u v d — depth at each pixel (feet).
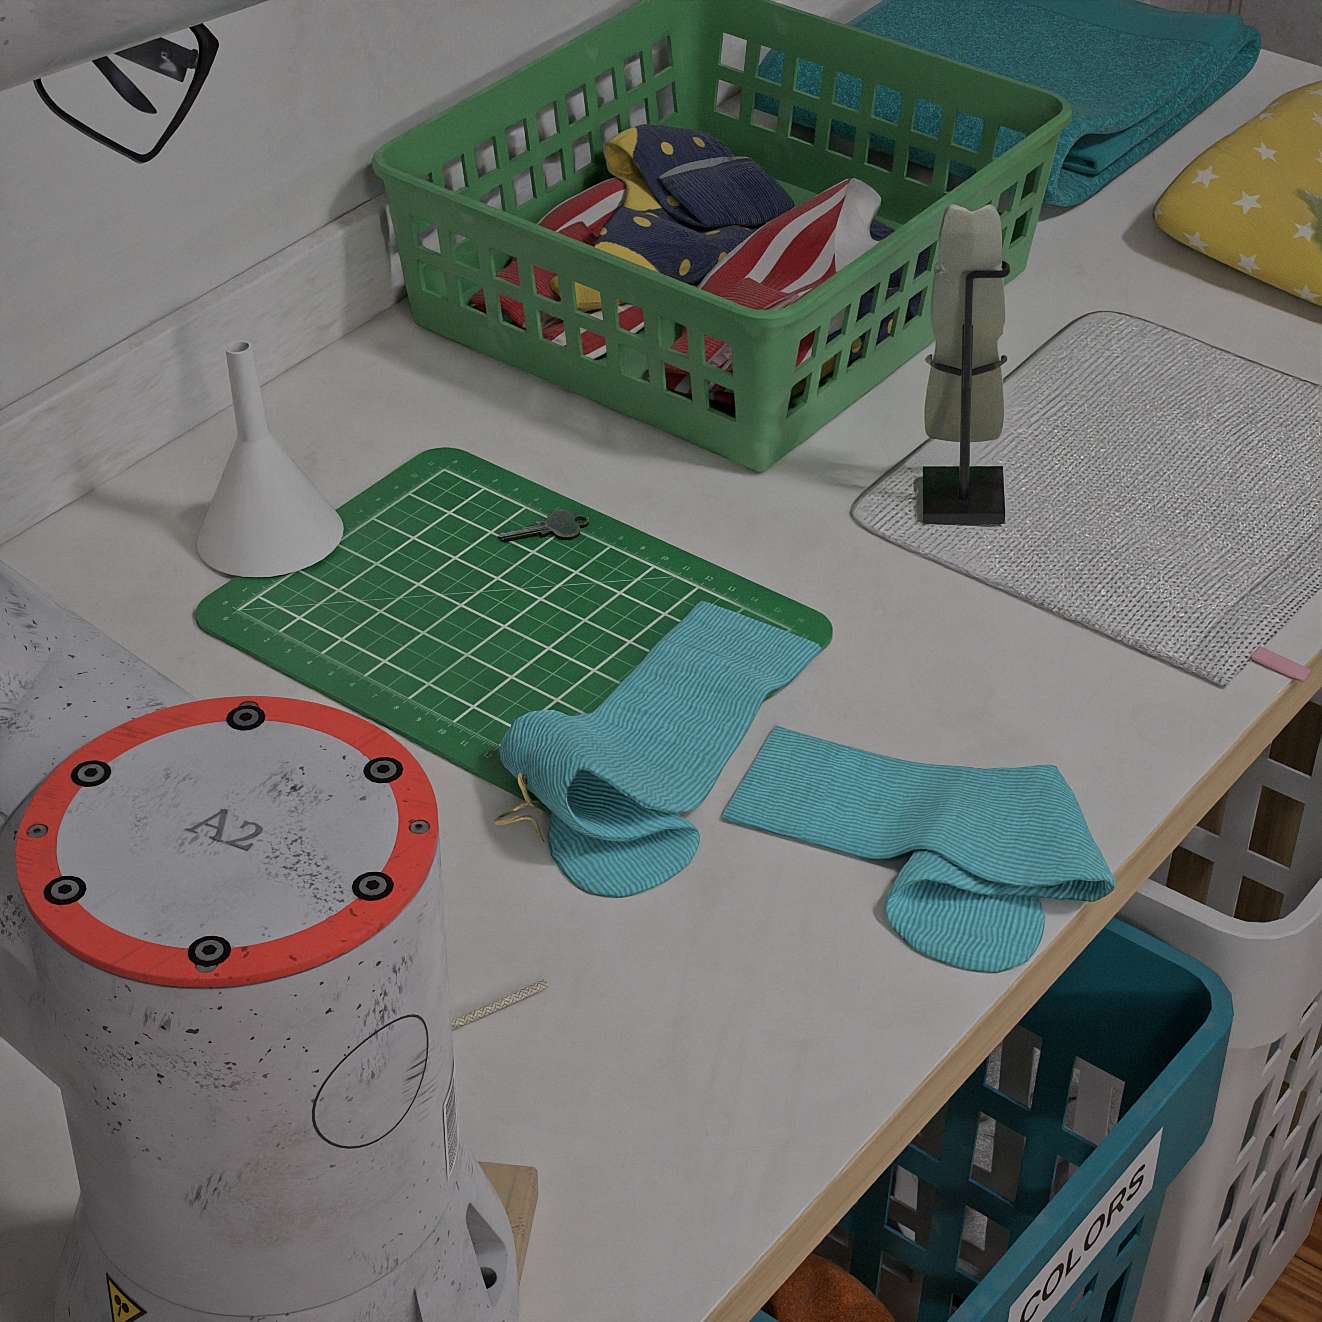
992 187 4.327
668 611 3.873
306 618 3.856
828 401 4.214
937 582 3.948
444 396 4.338
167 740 2.503
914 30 5.182
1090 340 4.460
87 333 4.037
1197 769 3.618
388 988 2.369
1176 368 4.392
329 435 4.246
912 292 4.272
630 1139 3.097
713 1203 3.023
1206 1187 5.400
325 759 2.482
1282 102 4.853
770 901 3.411
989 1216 5.455
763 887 3.431
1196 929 4.907
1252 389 4.360
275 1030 2.310
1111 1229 4.580
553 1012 3.256
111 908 2.325
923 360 4.431
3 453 3.931
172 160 4.041
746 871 3.455
